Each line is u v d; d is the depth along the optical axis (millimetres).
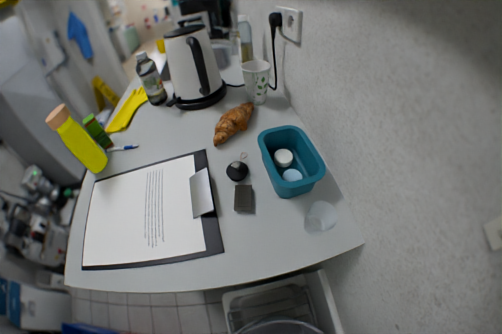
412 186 150
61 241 890
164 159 391
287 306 649
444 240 104
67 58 1474
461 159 86
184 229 287
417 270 136
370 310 224
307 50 308
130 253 258
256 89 443
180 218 299
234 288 935
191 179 344
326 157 351
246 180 344
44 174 1130
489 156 58
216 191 334
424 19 78
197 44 328
